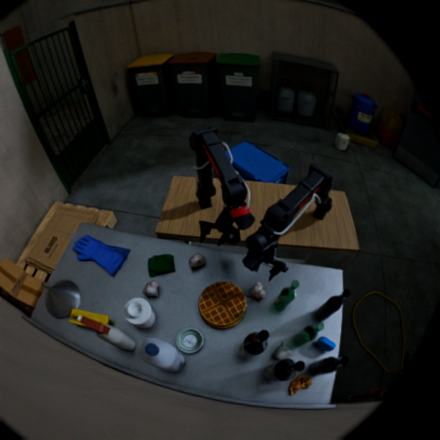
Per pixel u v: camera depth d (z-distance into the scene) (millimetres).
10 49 3120
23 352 217
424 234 1739
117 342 687
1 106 1502
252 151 2330
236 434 175
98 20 2231
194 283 954
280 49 2739
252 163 2213
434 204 1948
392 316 1360
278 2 2113
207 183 1030
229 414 332
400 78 2064
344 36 2100
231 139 3041
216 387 686
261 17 2414
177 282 965
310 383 619
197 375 723
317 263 1834
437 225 1751
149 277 992
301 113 3140
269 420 295
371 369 1150
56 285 915
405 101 2298
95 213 2272
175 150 3005
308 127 3132
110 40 2626
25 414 69
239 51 2995
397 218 1951
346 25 1934
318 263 1832
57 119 4407
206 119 3441
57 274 1041
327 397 572
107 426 113
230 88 2924
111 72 2909
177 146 3057
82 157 2869
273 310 838
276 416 355
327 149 2771
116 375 512
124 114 3529
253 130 3144
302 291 864
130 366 762
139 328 847
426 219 1847
